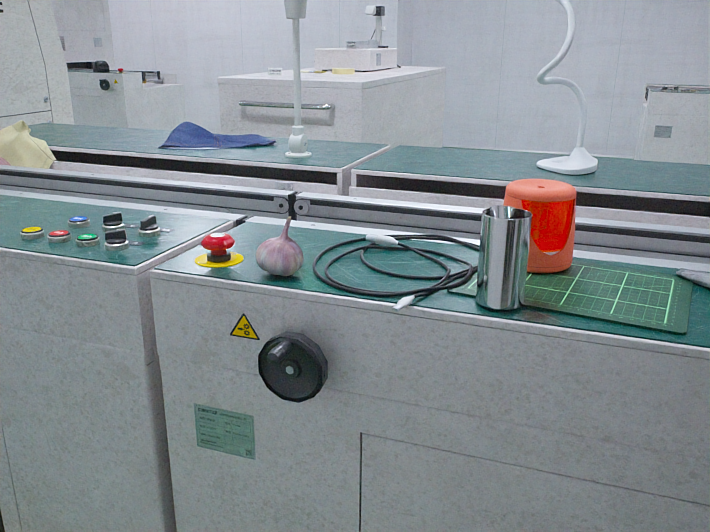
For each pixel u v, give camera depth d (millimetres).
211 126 7810
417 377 723
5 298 902
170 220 1010
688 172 1410
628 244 1013
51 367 913
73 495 981
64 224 984
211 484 878
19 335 915
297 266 770
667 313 677
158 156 1576
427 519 776
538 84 7013
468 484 742
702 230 987
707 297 728
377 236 881
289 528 855
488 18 6981
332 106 2682
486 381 696
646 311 682
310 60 7155
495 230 658
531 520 729
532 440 699
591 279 771
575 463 690
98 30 5607
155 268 804
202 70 7627
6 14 1938
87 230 955
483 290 686
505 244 659
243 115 2859
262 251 767
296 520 846
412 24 7241
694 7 6330
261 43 7284
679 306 695
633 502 682
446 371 708
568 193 765
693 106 3505
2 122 1970
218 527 898
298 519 845
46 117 2124
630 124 6831
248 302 768
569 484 700
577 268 807
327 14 6940
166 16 7573
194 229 965
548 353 663
